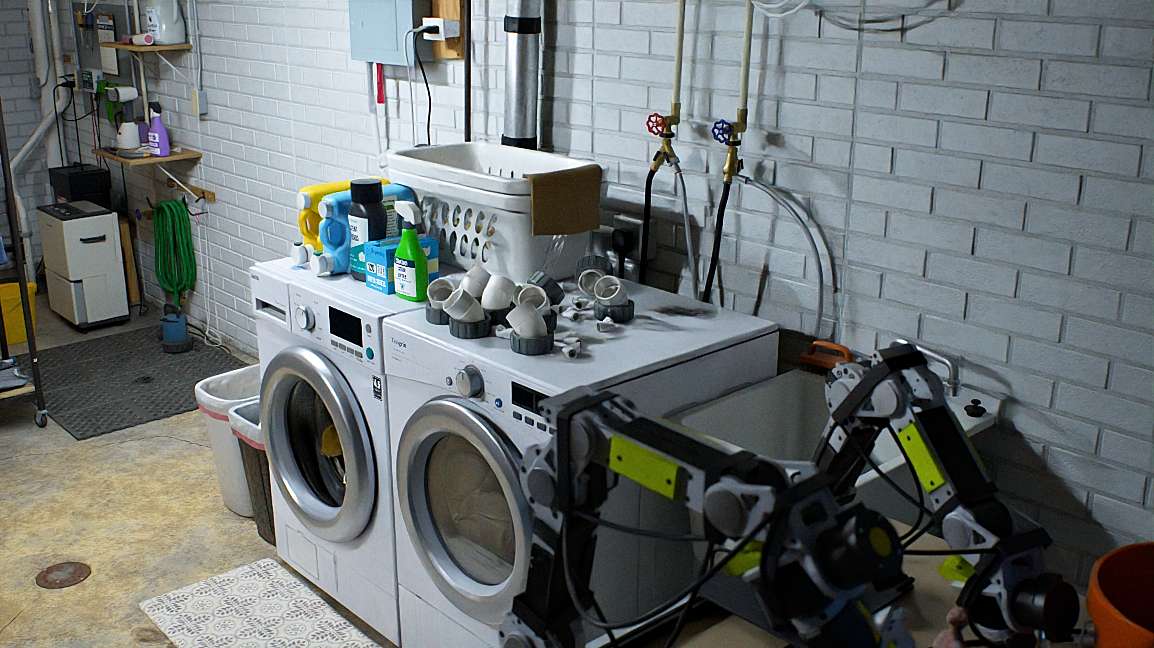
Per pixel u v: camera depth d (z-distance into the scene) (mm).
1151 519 2385
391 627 3147
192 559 3648
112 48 5931
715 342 2660
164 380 5167
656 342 2658
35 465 4317
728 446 2417
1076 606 1292
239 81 5023
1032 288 2482
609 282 2822
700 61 3055
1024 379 2540
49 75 6638
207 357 5457
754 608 1671
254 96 4957
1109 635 1205
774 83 2884
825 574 1007
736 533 1052
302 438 3450
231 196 5314
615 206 3409
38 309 6246
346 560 3266
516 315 2575
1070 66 2318
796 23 2796
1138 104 2237
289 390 3287
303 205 3234
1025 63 2388
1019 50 2392
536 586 1267
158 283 6206
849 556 985
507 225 3024
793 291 2977
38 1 6501
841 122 2760
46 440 4543
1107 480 2442
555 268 3125
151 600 3390
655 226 3292
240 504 3907
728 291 3152
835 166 2805
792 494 1009
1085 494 2486
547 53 3491
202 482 4187
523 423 2484
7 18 6714
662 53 3144
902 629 1101
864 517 997
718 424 2655
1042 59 2362
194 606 3361
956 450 1401
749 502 1042
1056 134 2374
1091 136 2321
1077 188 2361
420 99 4034
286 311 3204
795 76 2832
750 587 1060
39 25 6539
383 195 3232
